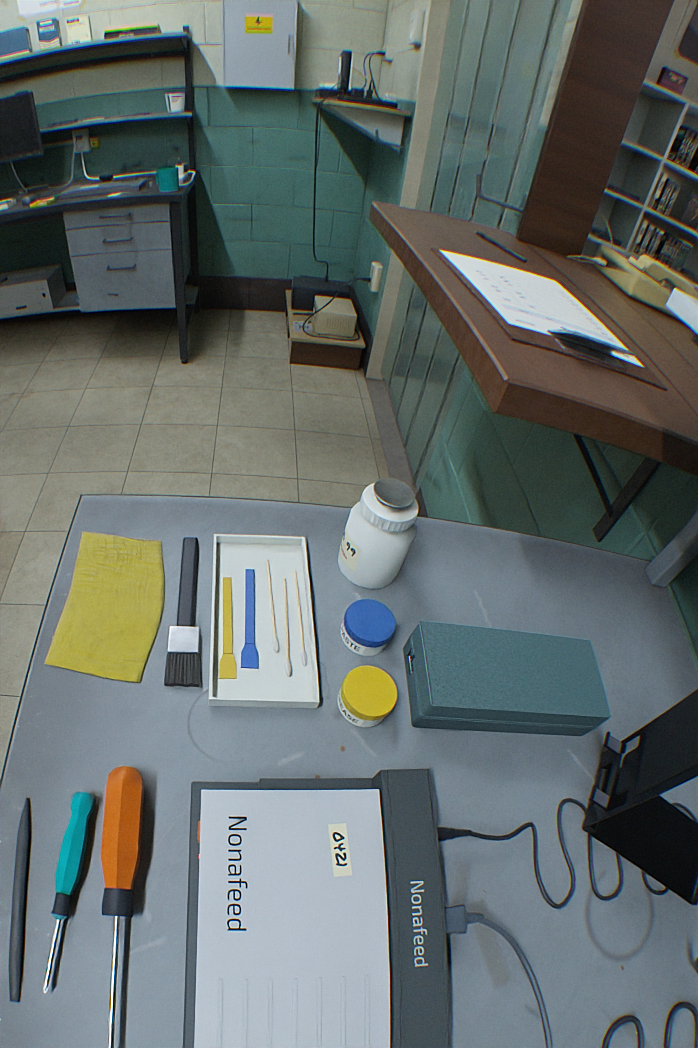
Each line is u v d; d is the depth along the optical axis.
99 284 1.655
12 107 1.096
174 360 2.017
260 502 0.486
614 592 0.429
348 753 0.371
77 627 0.426
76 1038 0.291
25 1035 0.292
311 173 1.532
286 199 1.673
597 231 1.258
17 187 1.640
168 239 1.467
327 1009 0.263
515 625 0.414
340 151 1.407
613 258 0.514
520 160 1.097
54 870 0.342
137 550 0.462
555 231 0.554
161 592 0.438
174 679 0.395
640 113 0.764
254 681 0.397
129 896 0.316
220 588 0.438
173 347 2.078
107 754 0.379
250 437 1.730
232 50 0.994
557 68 0.307
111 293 1.693
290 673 0.394
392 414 1.793
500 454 0.841
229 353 2.033
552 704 0.333
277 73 1.070
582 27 0.220
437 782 0.357
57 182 1.613
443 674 0.348
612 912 0.300
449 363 1.782
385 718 0.381
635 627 0.410
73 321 2.295
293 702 0.379
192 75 1.146
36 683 0.407
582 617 0.416
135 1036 0.292
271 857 0.305
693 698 0.243
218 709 0.391
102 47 0.987
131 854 0.324
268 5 0.799
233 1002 0.268
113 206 1.345
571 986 0.281
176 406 1.840
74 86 1.185
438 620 0.419
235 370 1.958
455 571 0.442
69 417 1.847
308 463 1.657
